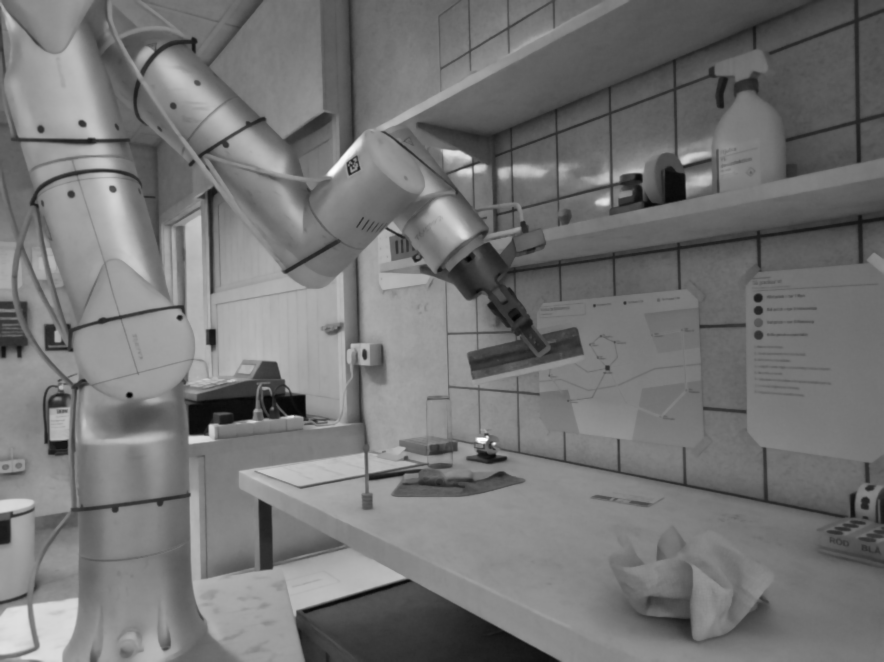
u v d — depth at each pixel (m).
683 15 1.030
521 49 1.172
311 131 2.511
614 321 1.334
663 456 1.247
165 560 0.765
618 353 1.327
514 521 1.009
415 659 1.238
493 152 1.627
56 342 4.212
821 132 1.008
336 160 2.222
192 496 1.937
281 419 2.043
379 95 2.089
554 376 1.476
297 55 2.325
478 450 1.499
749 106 0.953
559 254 1.327
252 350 2.966
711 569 0.637
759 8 1.017
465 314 1.741
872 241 0.953
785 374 1.056
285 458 2.036
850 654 0.583
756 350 1.094
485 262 0.845
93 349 0.669
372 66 2.121
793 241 1.043
